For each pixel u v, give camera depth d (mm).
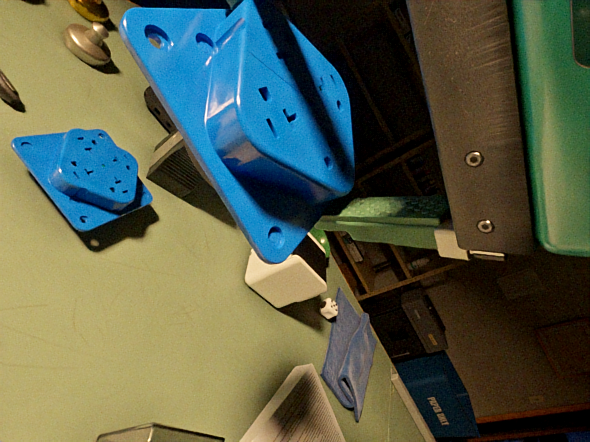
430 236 115
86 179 301
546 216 73
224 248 505
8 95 309
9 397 225
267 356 476
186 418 327
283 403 415
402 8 2281
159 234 406
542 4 56
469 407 2676
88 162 311
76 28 416
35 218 291
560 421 4227
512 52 64
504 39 63
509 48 63
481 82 70
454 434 2469
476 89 71
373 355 831
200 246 460
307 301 658
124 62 501
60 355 261
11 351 236
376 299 2813
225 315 440
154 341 335
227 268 489
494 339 2676
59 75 385
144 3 2415
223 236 516
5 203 276
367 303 2833
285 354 516
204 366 374
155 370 322
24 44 363
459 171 83
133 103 476
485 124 73
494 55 65
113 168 333
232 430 367
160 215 421
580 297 2373
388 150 2142
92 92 417
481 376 2800
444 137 81
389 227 127
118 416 276
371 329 905
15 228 274
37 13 398
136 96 489
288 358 518
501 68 66
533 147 69
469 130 76
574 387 2555
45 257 284
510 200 78
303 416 437
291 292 509
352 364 653
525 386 2689
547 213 73
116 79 468
